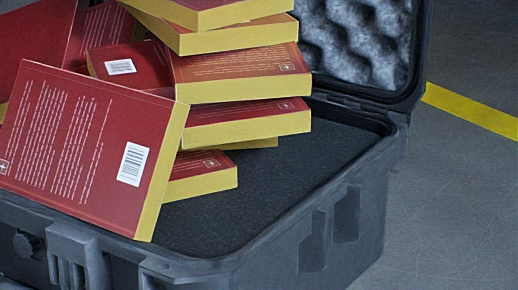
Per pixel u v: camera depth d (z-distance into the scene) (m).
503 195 1.176
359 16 1.045
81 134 0.879
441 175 1.218
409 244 1.090
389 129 1.020
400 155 1.006
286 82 0.883
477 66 1.498
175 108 0.831
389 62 1.033
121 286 0.884
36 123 0.911
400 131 1.016
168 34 0.921
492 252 1.074
